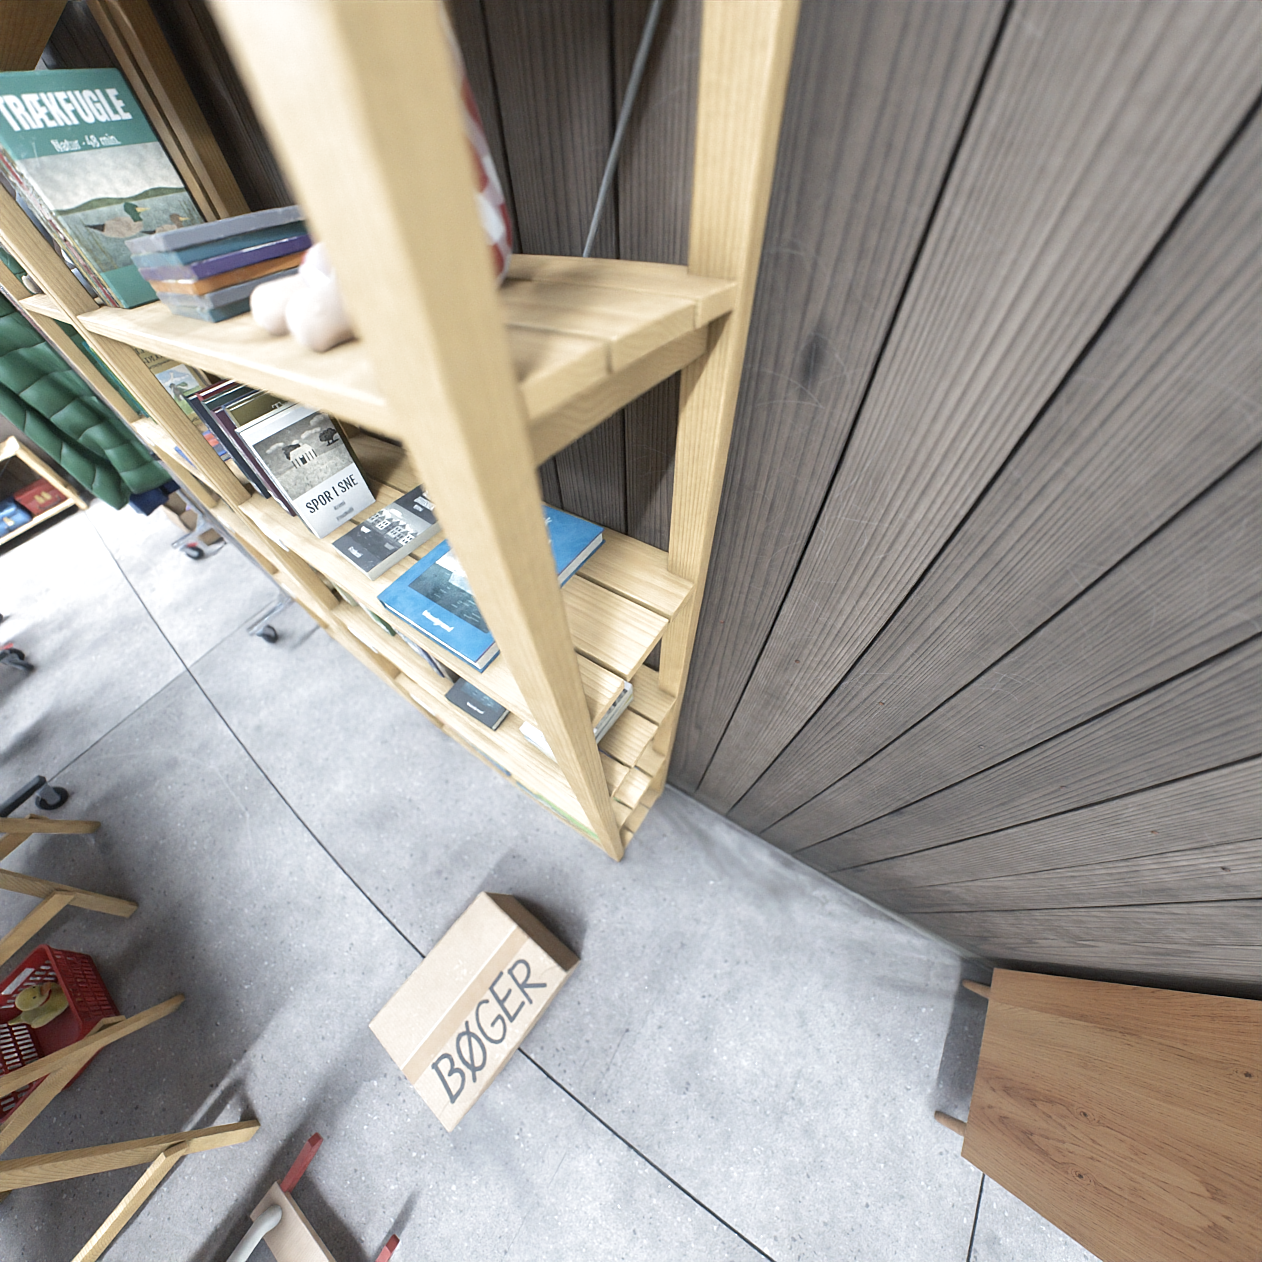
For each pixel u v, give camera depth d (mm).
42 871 1216
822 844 1039
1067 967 763
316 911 1191
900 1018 1000
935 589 387
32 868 1219
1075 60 142
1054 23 138
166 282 275
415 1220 775
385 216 86
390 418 155
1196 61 124
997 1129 687
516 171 316
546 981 876
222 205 473
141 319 327
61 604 2082
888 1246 728
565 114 268
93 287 394
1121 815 423
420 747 1542
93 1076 894
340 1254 731
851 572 433
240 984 1058
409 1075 761
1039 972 861
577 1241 759
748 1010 1038
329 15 59
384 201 83
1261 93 123
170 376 821
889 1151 832
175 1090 894
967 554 344
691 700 864
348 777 1467
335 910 1195
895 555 389
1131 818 417
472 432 139
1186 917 464
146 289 378
